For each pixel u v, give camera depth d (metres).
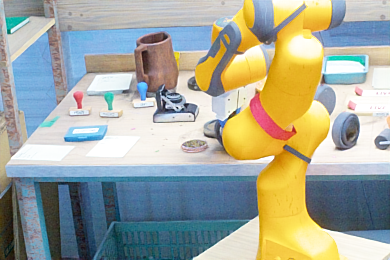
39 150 3.042
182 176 2.912
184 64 3.601
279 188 2.513
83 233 3.873
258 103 2.422
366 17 3.474
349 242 2.691
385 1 3.443
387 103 3.103
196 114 3.150
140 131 3.111
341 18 2.307
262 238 2.570
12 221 3.619
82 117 3.268
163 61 3.320
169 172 2.873
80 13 3.663
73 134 3.092
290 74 2.295
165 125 3.138
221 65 2.561
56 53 3.648
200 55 3.579
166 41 3.314
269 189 2.522
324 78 3.336
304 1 2.267
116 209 3.795
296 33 2.287
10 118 3.248
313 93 2.360
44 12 3.687
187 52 3.585
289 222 2.541
